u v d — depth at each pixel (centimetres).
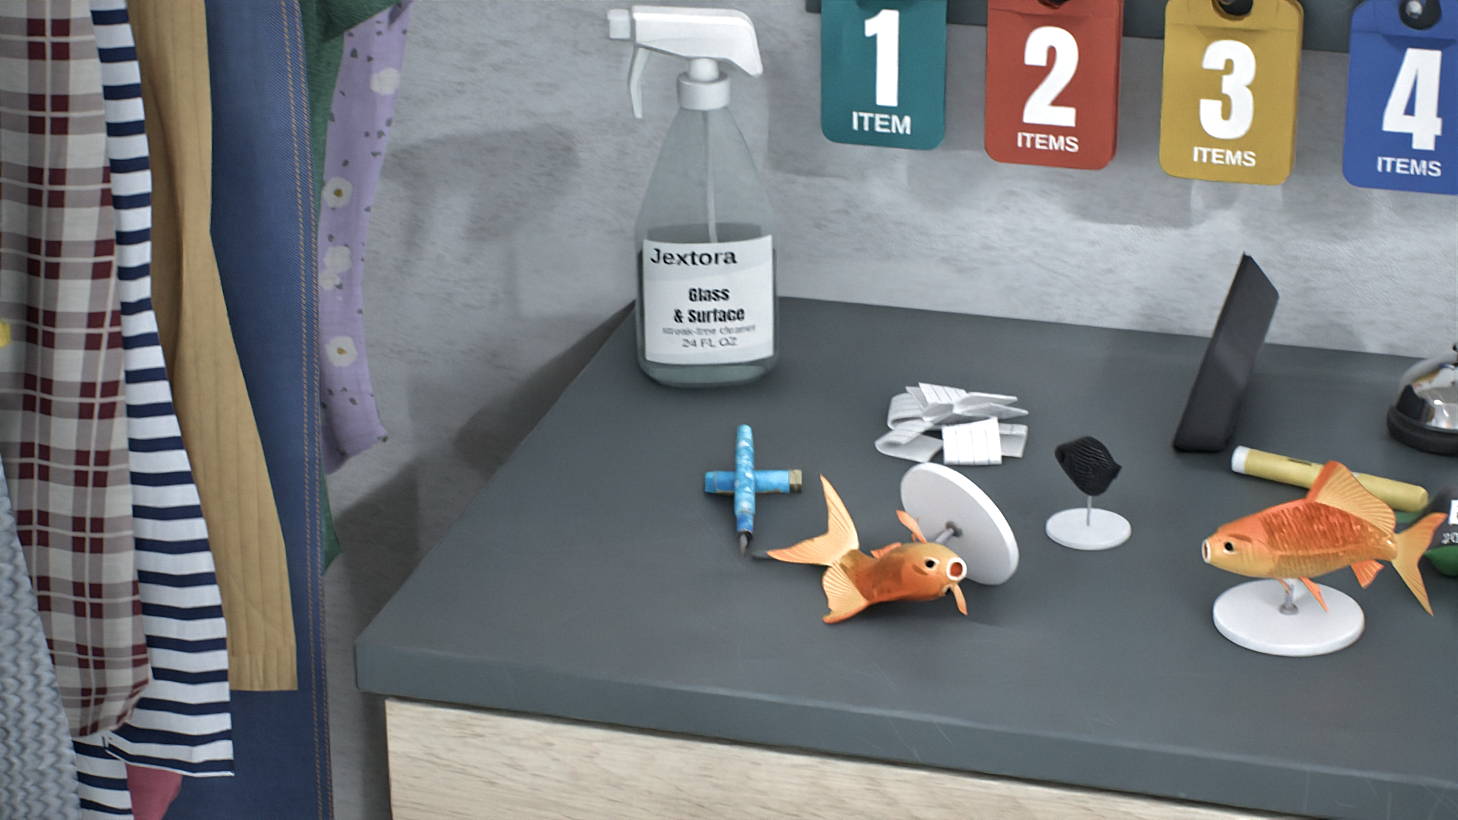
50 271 186.9
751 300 231.3
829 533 208.3
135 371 191.9
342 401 236.7
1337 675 196.3
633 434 227.3
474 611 204.8
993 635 201.2
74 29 181.5
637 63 226.3
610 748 199.4
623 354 239.3
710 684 196.3
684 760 198.3
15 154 184.9
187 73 194.8
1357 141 228.6
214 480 204.5
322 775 216.4
